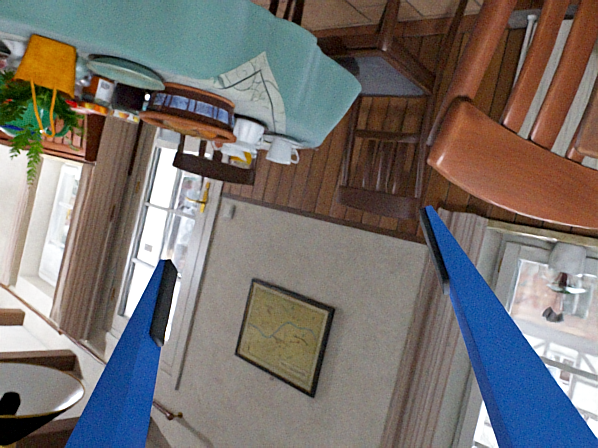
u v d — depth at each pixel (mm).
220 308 2927
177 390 3081
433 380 1919
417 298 2123
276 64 1186
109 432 127
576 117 1684
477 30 548
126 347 149
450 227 1949
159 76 1135
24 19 952
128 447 131
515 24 1967
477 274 140
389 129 2325
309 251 2546
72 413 3283
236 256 2898
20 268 4921
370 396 2205
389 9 1519
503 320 127
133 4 991
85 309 3717
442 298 1959
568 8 1760
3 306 5065
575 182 711
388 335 2189
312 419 2391
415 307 2124
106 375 142
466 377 2111
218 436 2792
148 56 1016
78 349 3950
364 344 2261
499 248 2115
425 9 2186
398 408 2005
